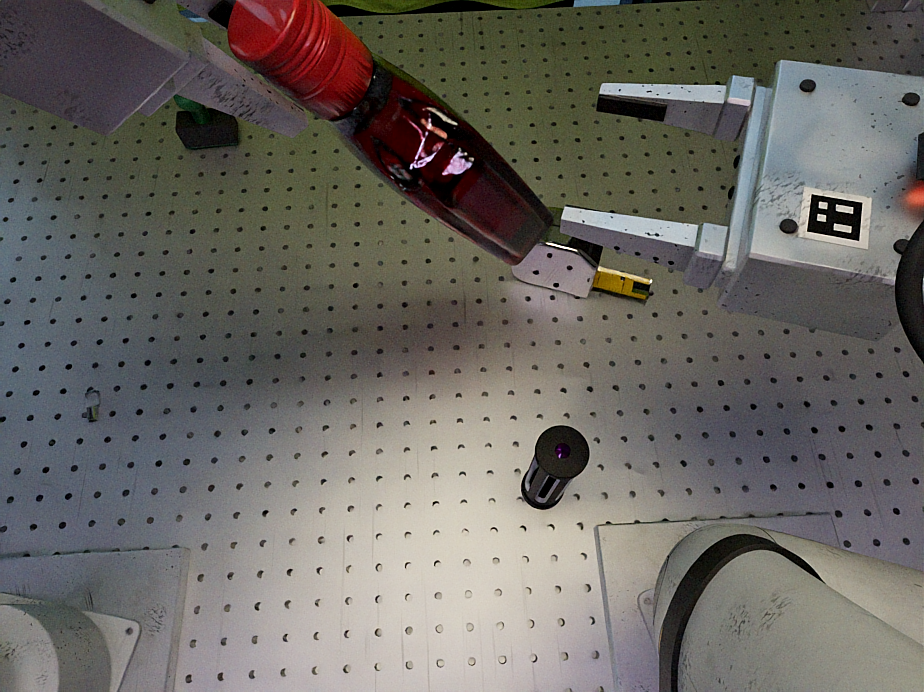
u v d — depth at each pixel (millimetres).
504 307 642
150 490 571
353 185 704
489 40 791
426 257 666
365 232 679
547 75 771
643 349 622
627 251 271
